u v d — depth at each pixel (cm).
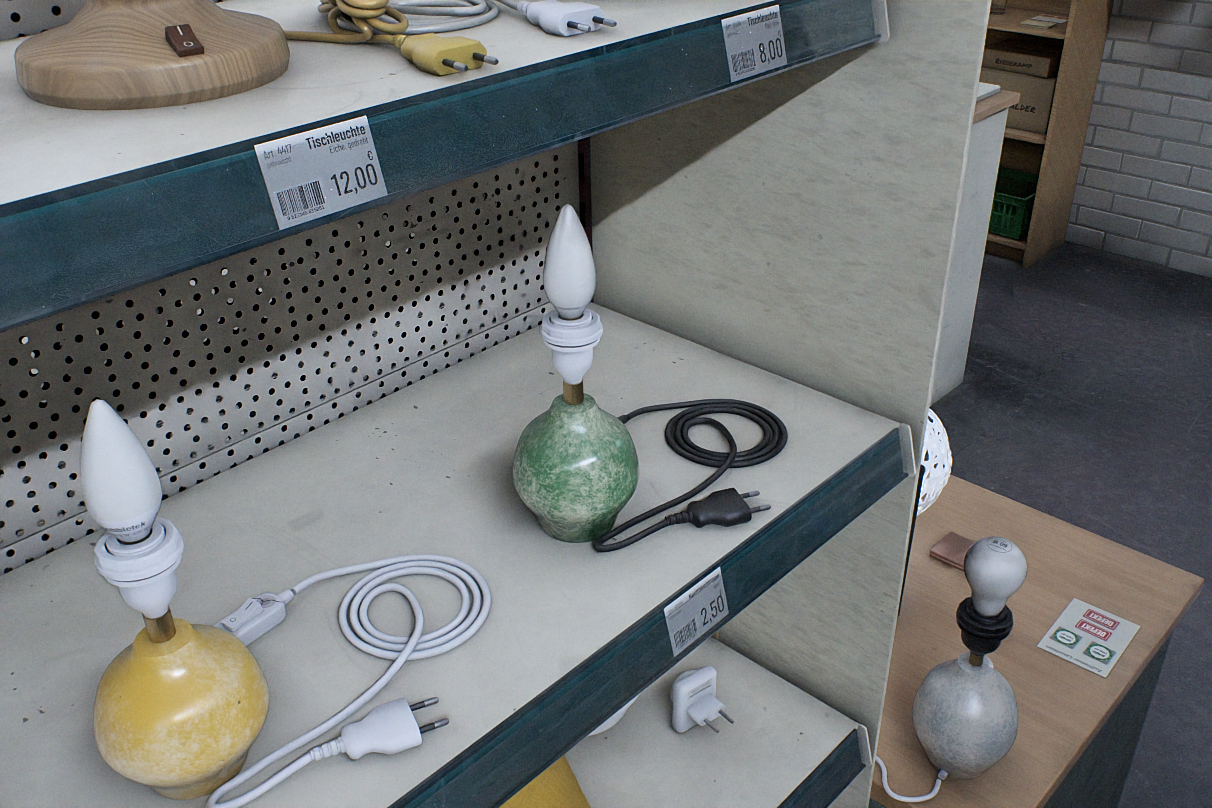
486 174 100.1
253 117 52.0
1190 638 255.7
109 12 54.9
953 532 159.2
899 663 138.3
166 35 54.1
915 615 145.9
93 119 52.2
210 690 58.6
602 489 76.9
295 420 93.7
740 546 79.9
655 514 83.2
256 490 87.3
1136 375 361.0
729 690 115.8
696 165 100.1
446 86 56.1
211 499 86.4
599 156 108.2
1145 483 308.9
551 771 92.7
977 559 110.4
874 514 101.0
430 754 64.0
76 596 76.7
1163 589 149.3
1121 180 432.9
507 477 88.2
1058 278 426.8
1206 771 222.9
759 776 106.1
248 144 48.9
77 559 80.2
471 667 70.0
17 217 42.8
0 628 74.0
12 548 79.3
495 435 93.6
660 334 109.0
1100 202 441.8
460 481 87.8
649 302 111.0
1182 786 219.8
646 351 106.0
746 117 94.3
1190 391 351.6
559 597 75.6
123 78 52.7
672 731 111.1
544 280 72.7
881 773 123.7
